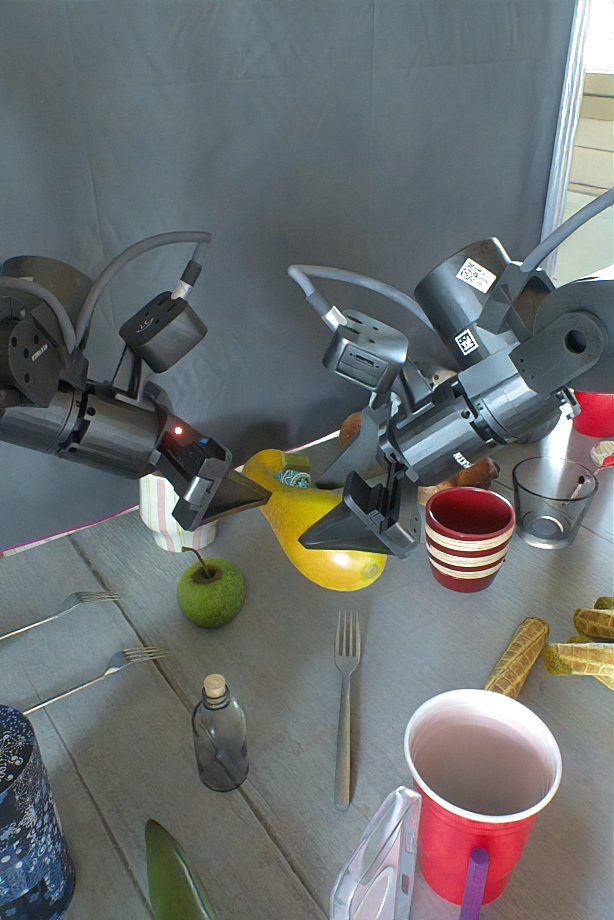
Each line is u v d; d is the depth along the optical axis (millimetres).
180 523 507
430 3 847
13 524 821
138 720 631
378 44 835
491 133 985
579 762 592
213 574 717
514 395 452
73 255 732
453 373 927
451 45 888
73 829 548
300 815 556
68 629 725
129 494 890
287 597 761
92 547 835
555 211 1084
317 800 566
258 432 973
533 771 486
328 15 786
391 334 487
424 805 461
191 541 815
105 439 492
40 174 682
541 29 963
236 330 887
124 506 891
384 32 833
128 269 774
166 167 749
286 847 535
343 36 808
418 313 512
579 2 960
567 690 654
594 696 648
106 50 675
